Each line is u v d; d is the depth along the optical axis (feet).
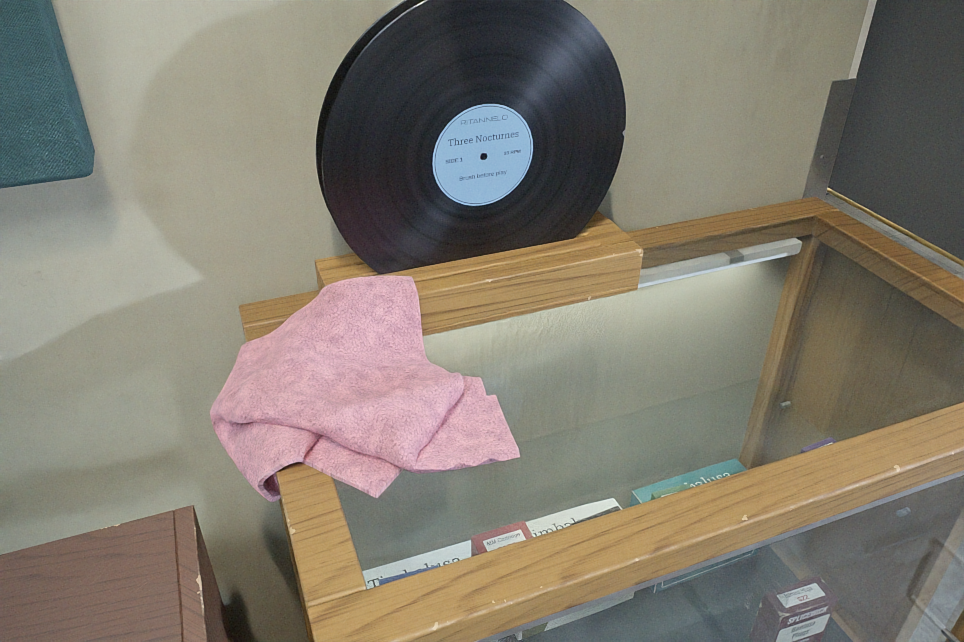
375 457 1.950
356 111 2.102
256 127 2.327
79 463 2.715
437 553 3.407
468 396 2.124
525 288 2.468
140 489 2.870
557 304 2.554
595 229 2.684
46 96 1.919
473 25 2.088
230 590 3.321
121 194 2.285
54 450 2.652
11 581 2.168
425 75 2.116
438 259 2.475
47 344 2.444
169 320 2.554
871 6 2.934
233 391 2.140
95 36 2.046
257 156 2.374
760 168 3.161
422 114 2.177
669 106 2.836
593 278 2.552
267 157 2.388
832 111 3.134
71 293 2.386
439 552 3.411
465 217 2.423
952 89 2.795
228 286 2.568
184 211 2.381
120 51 2.086
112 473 2.788
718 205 3.184
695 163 3.022
